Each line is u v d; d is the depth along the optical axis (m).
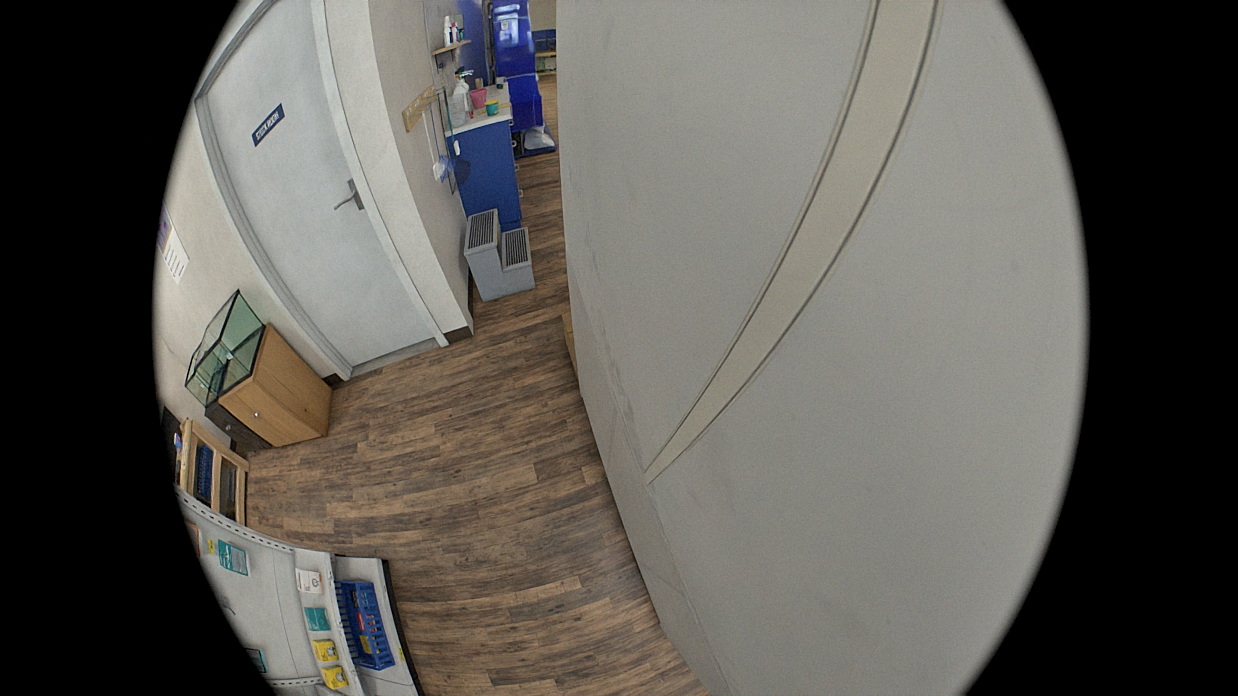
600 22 0.202
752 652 0.160
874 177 0.055
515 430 1.326
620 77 0.201
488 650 0.687
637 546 0.795
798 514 0.112
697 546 0.268
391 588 0.698
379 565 0.688
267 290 0.568
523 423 1.352
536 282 1.887
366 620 0.429
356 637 0.379
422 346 1.521
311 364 1.027
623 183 0.257
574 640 0.792
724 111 0.111
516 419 1.359
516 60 2.115
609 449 0.823
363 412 1.200
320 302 0.928
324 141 0.524
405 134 0.788
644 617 0.878
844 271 0.076
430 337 1.549
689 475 0.254
